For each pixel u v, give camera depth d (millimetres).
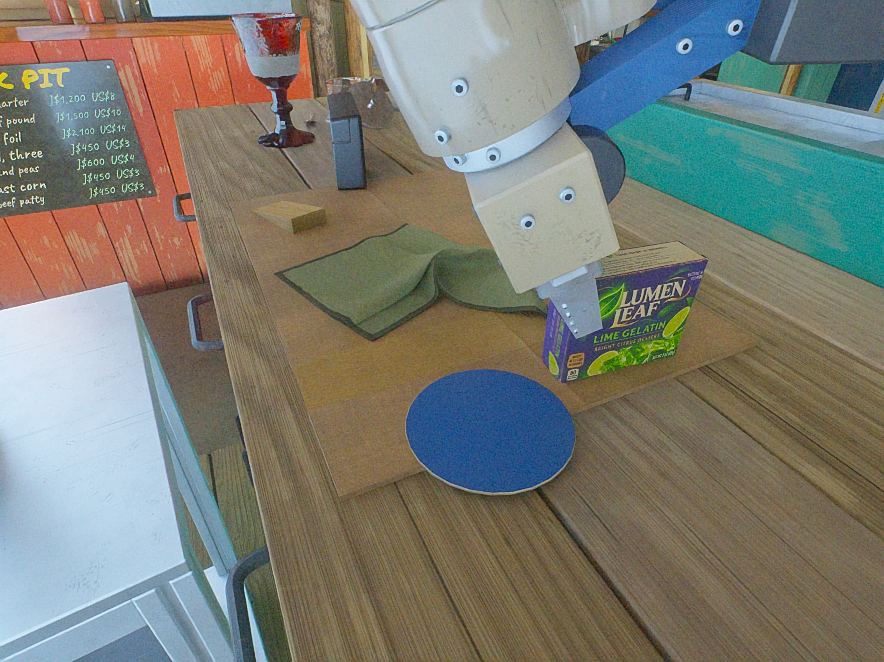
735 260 459
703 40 203
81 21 1690
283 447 278
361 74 2089
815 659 194
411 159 696
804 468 269
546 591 214
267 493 254
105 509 392
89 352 550
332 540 233
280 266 436
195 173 643
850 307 396
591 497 253
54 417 471
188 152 715
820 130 1013
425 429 280
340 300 390
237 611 305
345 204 551
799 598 213
